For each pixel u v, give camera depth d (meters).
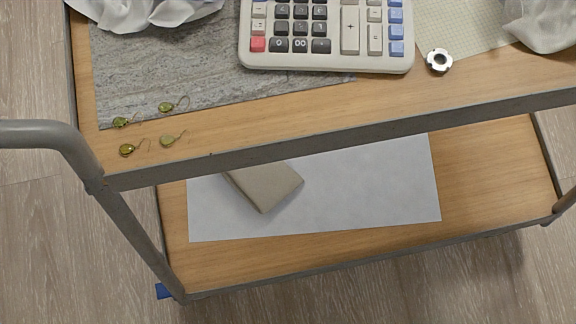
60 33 1.654
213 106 0.709
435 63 0.722
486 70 0.731
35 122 0.569
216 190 1.311
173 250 1.271
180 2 0.724
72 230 1.485
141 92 0.713
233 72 0.722
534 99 0.713
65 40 0.713
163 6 0.712
